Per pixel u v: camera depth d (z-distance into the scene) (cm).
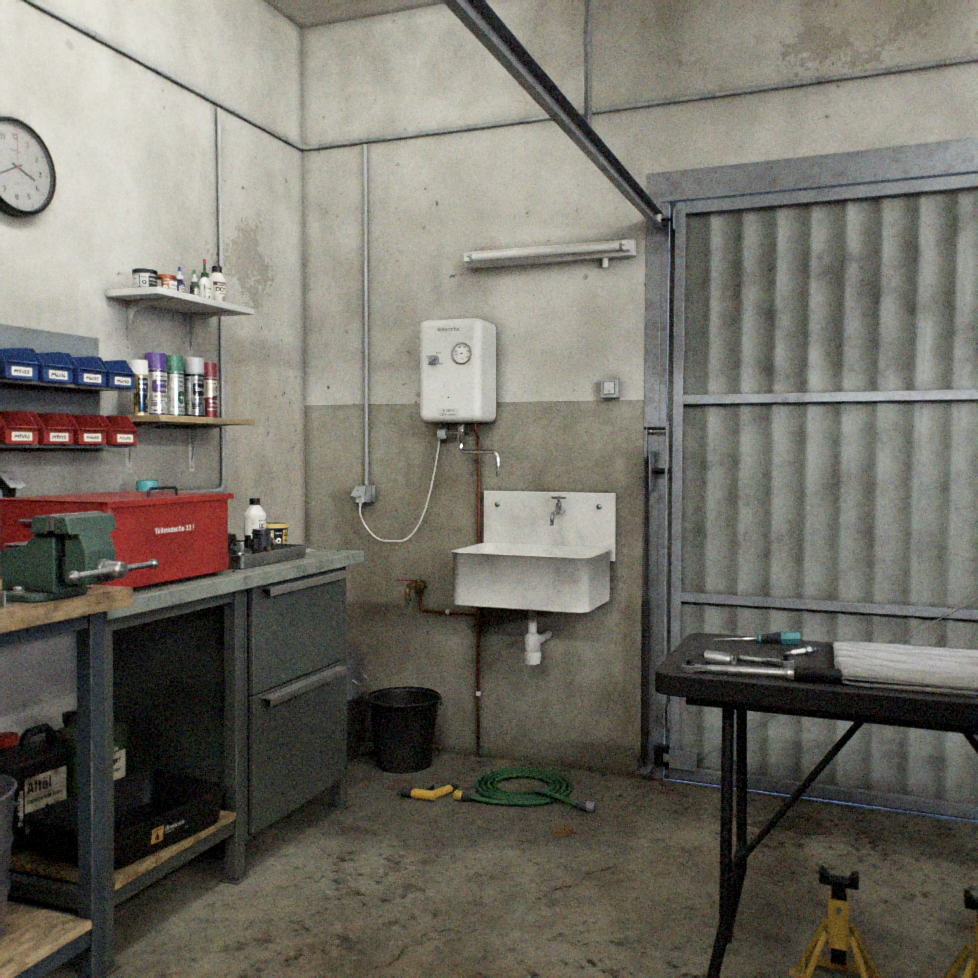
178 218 323.0
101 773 206.8
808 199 319.6
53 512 221.7
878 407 316.7
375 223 381.7
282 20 378.3
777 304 327.0
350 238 386.0
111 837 221.1
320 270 391.6
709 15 332.1
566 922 244.0
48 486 273.7
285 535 321.6
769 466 330.2
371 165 381.3
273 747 277.6
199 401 316.8
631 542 349.1
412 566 381.7
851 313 319.7
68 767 250.7
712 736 341.8
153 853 238.3
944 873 274.4
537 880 267.3
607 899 256.4
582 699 358.1
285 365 383.4
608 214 347.4
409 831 301.0
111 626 219.5
